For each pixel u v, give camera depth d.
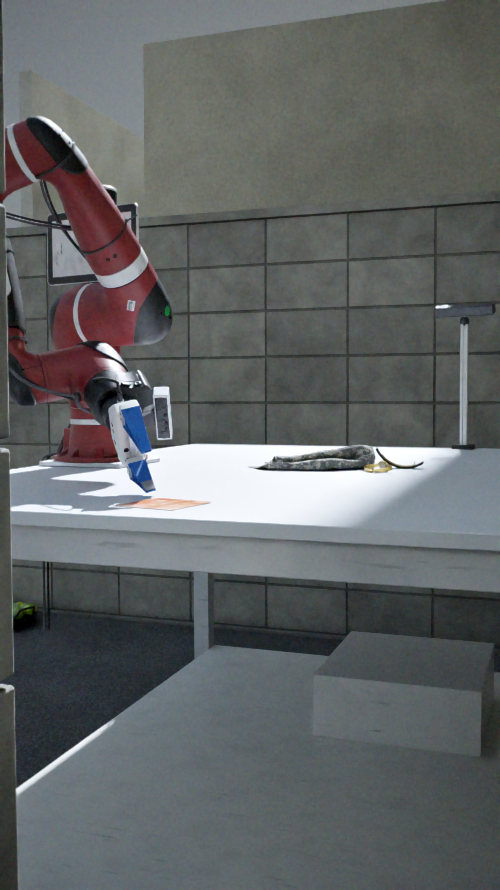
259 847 1.554
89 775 1.851
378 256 3.650
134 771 1.871
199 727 2.118
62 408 4.176
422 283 3.597
